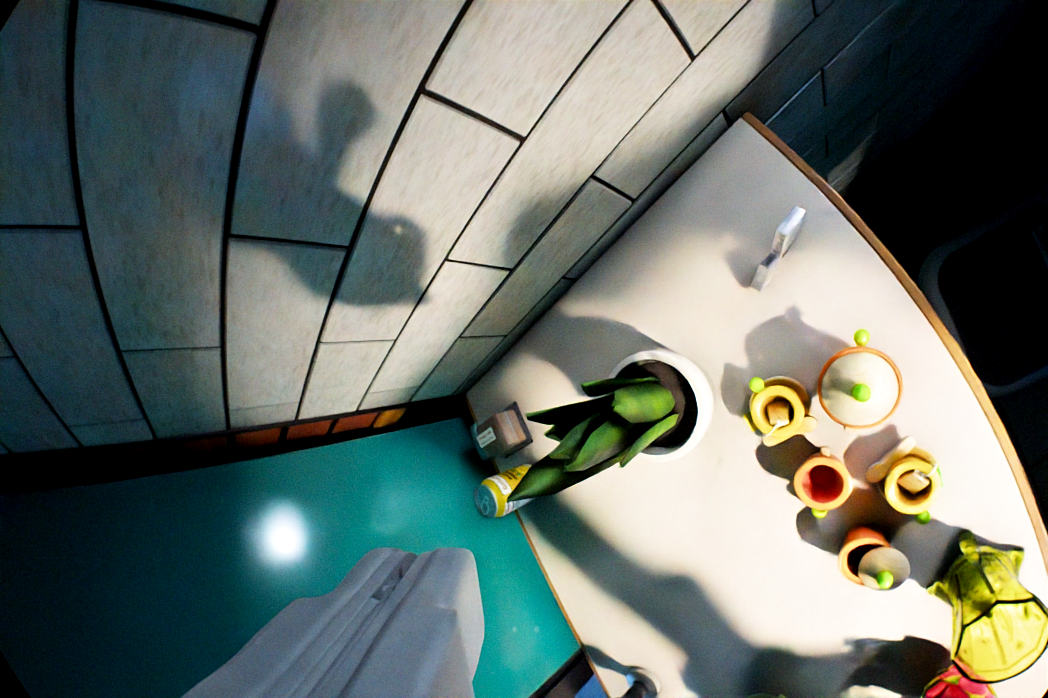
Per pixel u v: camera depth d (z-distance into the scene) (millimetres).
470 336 554
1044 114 426
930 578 233
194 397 341
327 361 422
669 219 435
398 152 242
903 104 499
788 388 322
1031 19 322
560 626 615
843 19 271
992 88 529
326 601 50
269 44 141
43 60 68
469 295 451
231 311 279
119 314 208
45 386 196
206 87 139
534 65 227
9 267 117
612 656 511
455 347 556
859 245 293
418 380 596
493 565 620
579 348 542
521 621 580
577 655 604
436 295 418
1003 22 323
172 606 296
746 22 250
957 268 573
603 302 509
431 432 714
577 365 546
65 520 250
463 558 70
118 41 91
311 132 197
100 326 203
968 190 652
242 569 382
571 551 567
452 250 367
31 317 151
